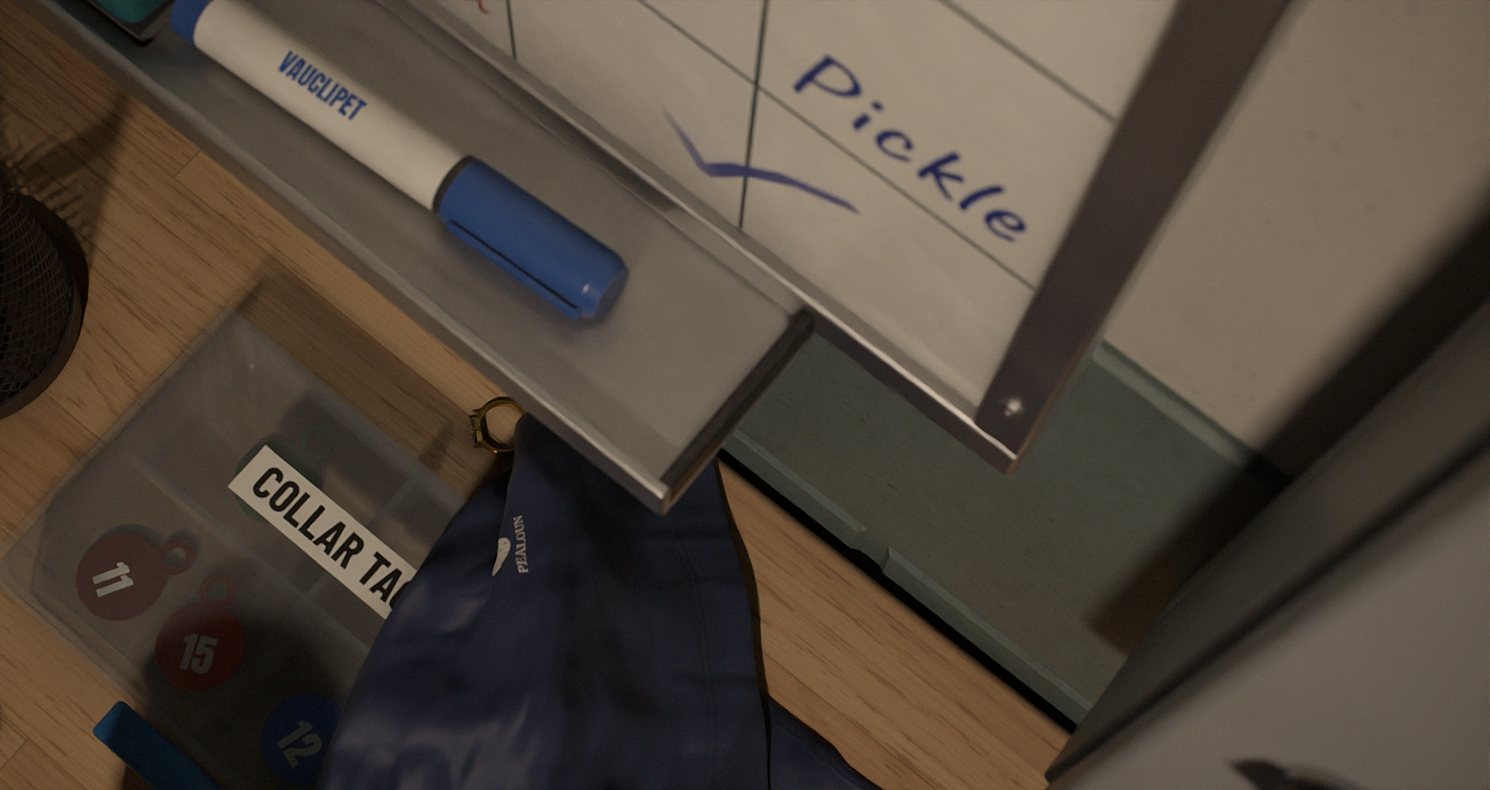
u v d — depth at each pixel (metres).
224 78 0.491
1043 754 0.637
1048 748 0.638
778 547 0.657
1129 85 0.309
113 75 0.489
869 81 0.366
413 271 0.476
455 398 0.670
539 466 0.613
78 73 0.706
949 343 0.436
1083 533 0.512
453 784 0.573
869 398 0.541
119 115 0.701
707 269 0.480
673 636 0.616
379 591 0.607
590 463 0.630
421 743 0.572
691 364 0.471
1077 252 0.353
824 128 0.394
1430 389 0.298
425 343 0.676
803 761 0.630
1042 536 0.534
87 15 0.496
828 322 0.461
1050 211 0.358
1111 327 0.412
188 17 0.480
